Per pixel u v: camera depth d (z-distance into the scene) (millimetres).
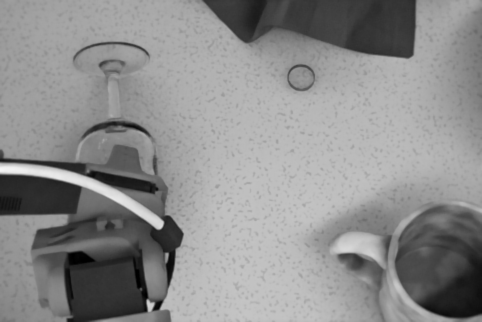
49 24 936
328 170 897
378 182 894
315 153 901
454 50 928
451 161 899
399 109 912
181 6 941
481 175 895
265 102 914
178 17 938
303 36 932
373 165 898
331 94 916
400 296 771
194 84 919
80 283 576
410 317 788
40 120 910
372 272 847
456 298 858
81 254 613
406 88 918
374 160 899
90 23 936
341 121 909
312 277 871
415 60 925
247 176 896
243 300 865
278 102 914
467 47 928
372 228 882
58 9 940
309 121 909
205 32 933
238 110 912
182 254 877
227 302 865
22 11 940
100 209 648
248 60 926
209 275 871
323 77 921
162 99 916
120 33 933
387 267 784
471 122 909
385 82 919
